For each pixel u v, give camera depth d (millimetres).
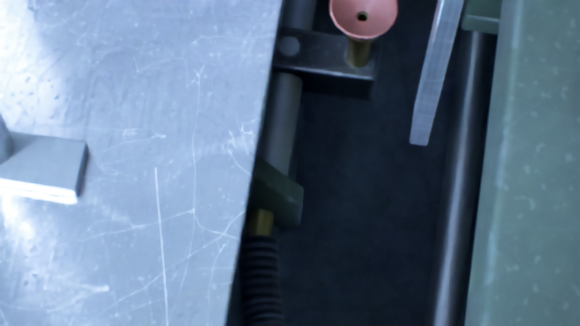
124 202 471
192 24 494
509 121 270
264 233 518
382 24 499
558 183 265
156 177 474
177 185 473
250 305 506
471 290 281
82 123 480
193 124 481
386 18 500
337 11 500
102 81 486
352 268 1180
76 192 467
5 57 489
